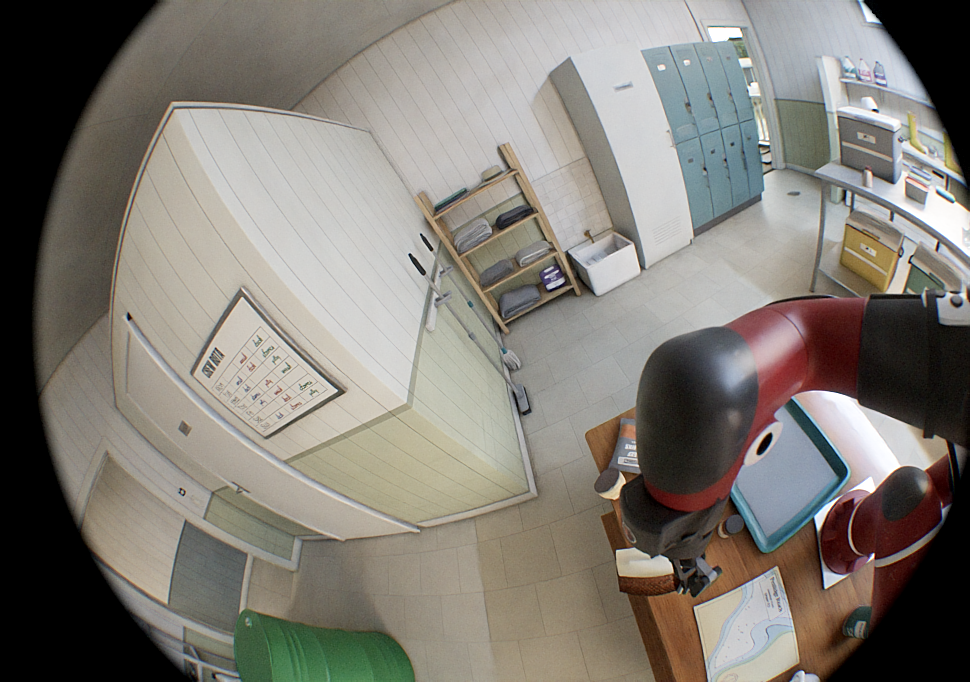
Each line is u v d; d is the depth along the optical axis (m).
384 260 1.145
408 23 1.268
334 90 1.468
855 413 0.324
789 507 0.328
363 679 0.452
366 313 0.845
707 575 0.154
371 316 0.866
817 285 1.206
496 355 2.213
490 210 2.322
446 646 0.810
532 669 0.616
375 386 0.764
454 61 1.550
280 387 0.692
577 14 1.363
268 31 0.508
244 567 1.486
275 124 0.637
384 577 1.271
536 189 2.267
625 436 0.682
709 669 0.150
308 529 1.555
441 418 0.967
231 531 1.137
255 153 0.521
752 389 0.119
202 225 0.396
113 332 0.375
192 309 0.496
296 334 0.623
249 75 0.708
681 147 1.760
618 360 1.814
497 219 2.269
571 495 1.301
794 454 0.400
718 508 0.147
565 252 2.656
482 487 1.232
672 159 1.773
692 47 1.222
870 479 0.192
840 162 0.675
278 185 0.609
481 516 1.425
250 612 0.431
